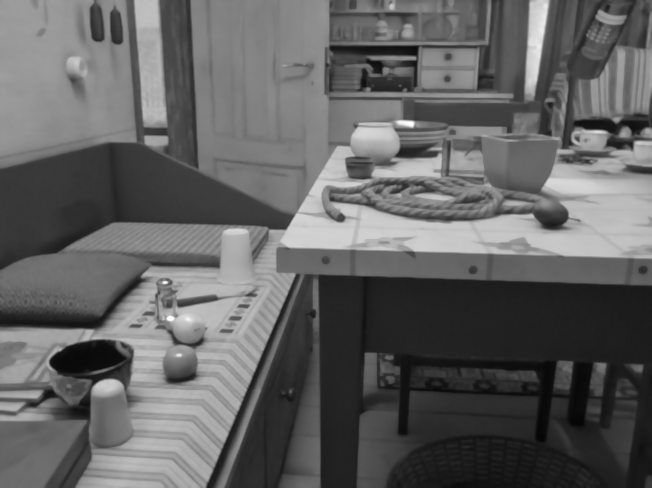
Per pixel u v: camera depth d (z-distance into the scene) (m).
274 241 1.824
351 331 0.718
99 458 0.783
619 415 1.730
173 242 1.691
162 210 2.028
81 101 1.889
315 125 2.691
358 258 0.650
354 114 3.391
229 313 1.259
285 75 2.732
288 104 2.758
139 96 2.316
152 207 2.028
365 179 1.093
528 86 3.728
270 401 1.241
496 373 1.961
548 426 1.673
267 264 1.599
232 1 2.800
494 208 0.798
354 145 1.259
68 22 1.796
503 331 0.718
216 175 3.109
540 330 0.714
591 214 0.821
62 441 0.725
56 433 0.741
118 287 1.294
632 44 3.578
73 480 0.722
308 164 2.759
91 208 1.865
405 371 1.576
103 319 1.236
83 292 1.189
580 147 1.493
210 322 1.212
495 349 0.725
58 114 1.755
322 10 2.545
